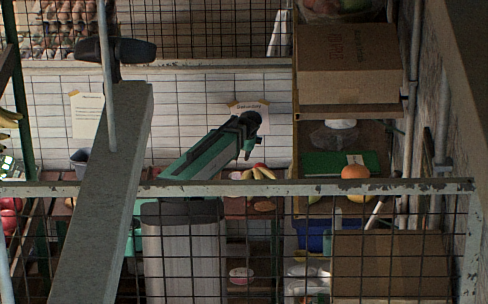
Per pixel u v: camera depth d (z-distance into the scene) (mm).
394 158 4347
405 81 3975
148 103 1987
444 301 2647
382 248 2831
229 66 4915
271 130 5038
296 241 4606
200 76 4920
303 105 3642
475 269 2488
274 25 6802
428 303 2650
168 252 4083
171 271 4126
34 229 4607
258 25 7394
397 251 2818
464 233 2453
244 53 7499
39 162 5181
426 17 3411
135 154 1831
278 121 5013
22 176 4984
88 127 5074
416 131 3635
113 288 1573
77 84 4969
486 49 2159
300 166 4045
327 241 3627
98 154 1835
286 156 5102
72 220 1671
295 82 3782
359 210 3784
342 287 2701
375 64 3601
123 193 1730
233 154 4494
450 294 2662
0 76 4142
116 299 5471
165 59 4935
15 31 4352
